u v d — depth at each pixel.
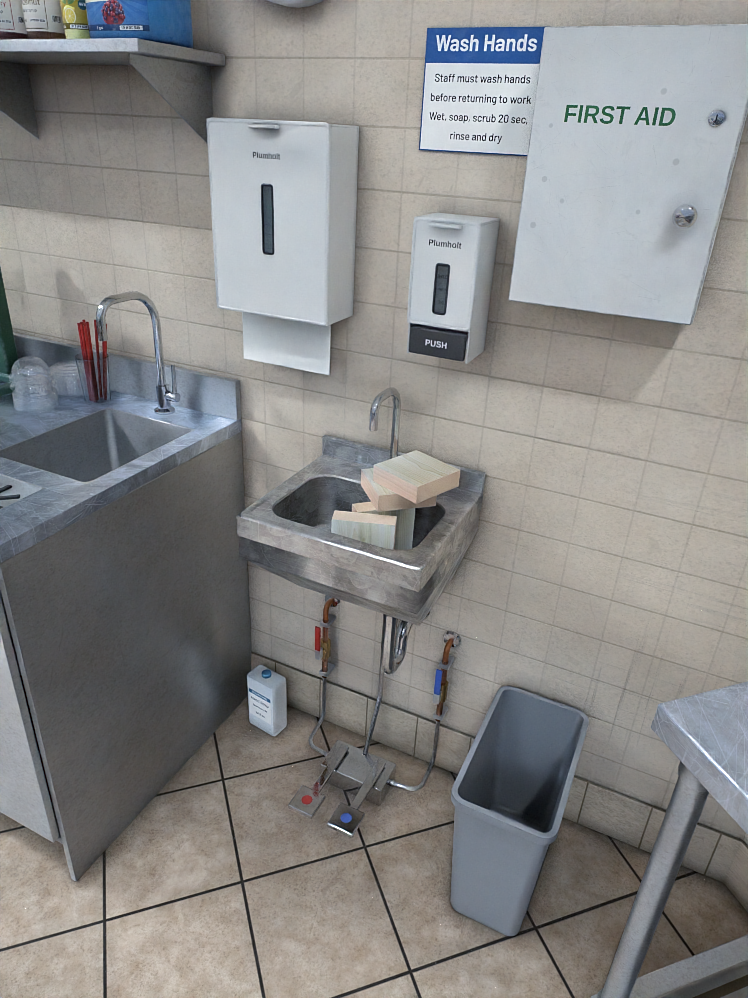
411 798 1.835
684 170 1.021
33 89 1.629
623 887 1.641
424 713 1.883
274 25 1.327
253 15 1.336
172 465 1.548
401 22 1.228
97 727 1.531
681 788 0.950
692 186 1.024
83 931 1.497
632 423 1.330
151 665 1.656
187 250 1.620
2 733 1.412
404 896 1.597
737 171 1.101
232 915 1.542
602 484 1.405
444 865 1.670
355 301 1.483
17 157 1.731
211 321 1.671
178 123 1.499
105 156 1.615
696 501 1.336
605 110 1.034
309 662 2.004
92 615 1.432
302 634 1.969
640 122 1.021
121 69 1.507
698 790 0.928
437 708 1.794
